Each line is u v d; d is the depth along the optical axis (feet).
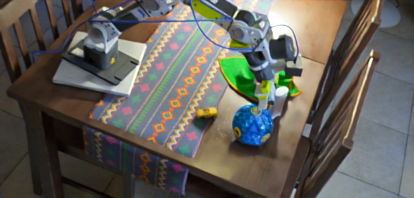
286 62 4.525
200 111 4.949
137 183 7.278
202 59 5.544
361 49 5.716
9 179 7.082
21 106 5.658
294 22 6.202
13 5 5.038
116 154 4.856
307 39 6.004
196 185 5.606
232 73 5.428
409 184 7.831
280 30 6.062
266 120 4.583
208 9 4.221
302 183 5.898
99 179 7.251
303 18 6.279
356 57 5.809
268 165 4.669
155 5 4.364
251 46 4.332
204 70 5.428
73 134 5.889
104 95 5.012
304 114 5.163
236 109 5.102
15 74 5.322
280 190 4.496
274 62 4.435
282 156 4.759
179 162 4.592
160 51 5.551
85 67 5.132
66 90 5.013
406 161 8.140
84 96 4.986
